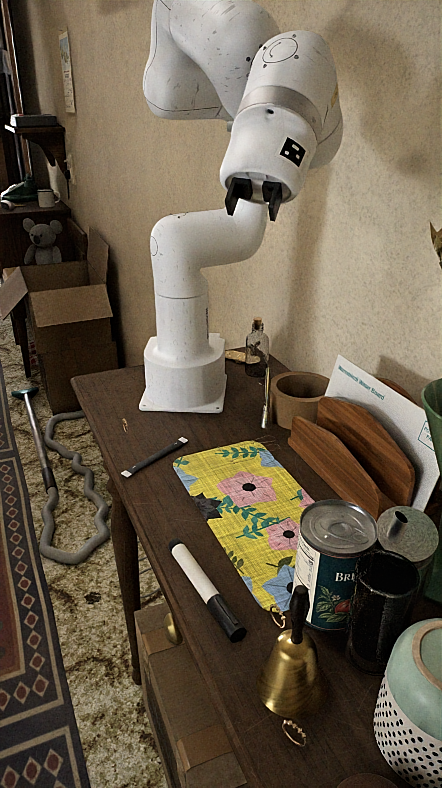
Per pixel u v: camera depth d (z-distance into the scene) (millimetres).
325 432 687
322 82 487
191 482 705
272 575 568
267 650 492
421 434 631
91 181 2404
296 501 672
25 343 2650
